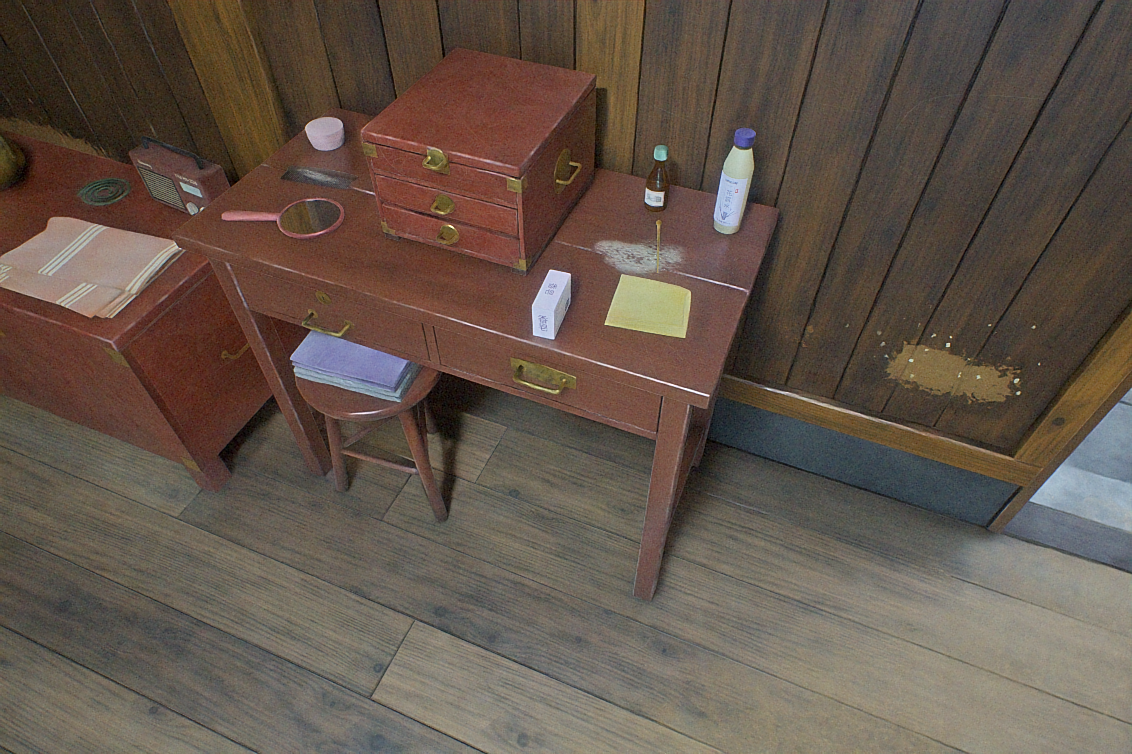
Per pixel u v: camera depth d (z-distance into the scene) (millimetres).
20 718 1500
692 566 1716
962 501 1752
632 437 1969
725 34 1203
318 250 1270
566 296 1138
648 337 1126
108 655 1582
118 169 1833
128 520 1803
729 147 1338
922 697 1520
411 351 1317
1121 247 1198
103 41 1791
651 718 1491
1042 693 1527
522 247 1178
